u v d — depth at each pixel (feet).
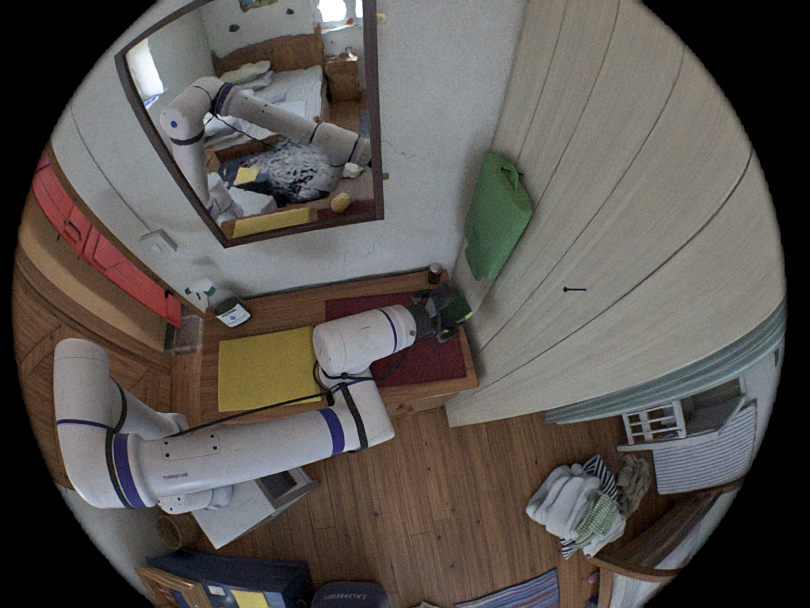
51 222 2.027
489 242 1.961
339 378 1.880
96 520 1.801
